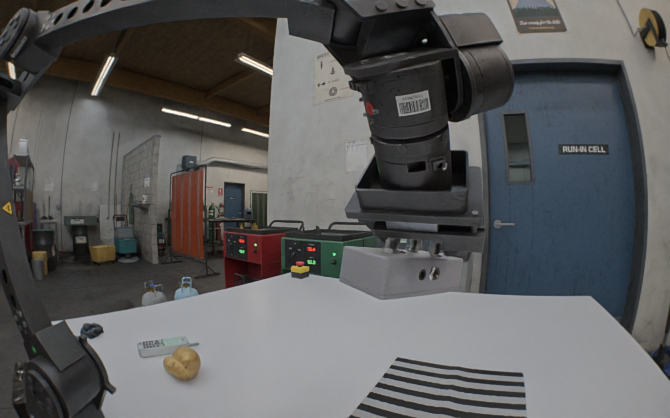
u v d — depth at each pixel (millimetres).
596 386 267
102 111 5608
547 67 1472
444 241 191
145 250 5023
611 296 1233
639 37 820
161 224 5872
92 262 4225
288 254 1813
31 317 139
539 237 1638
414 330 711
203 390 410
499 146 1816
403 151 166
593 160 1367
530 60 1486
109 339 511
